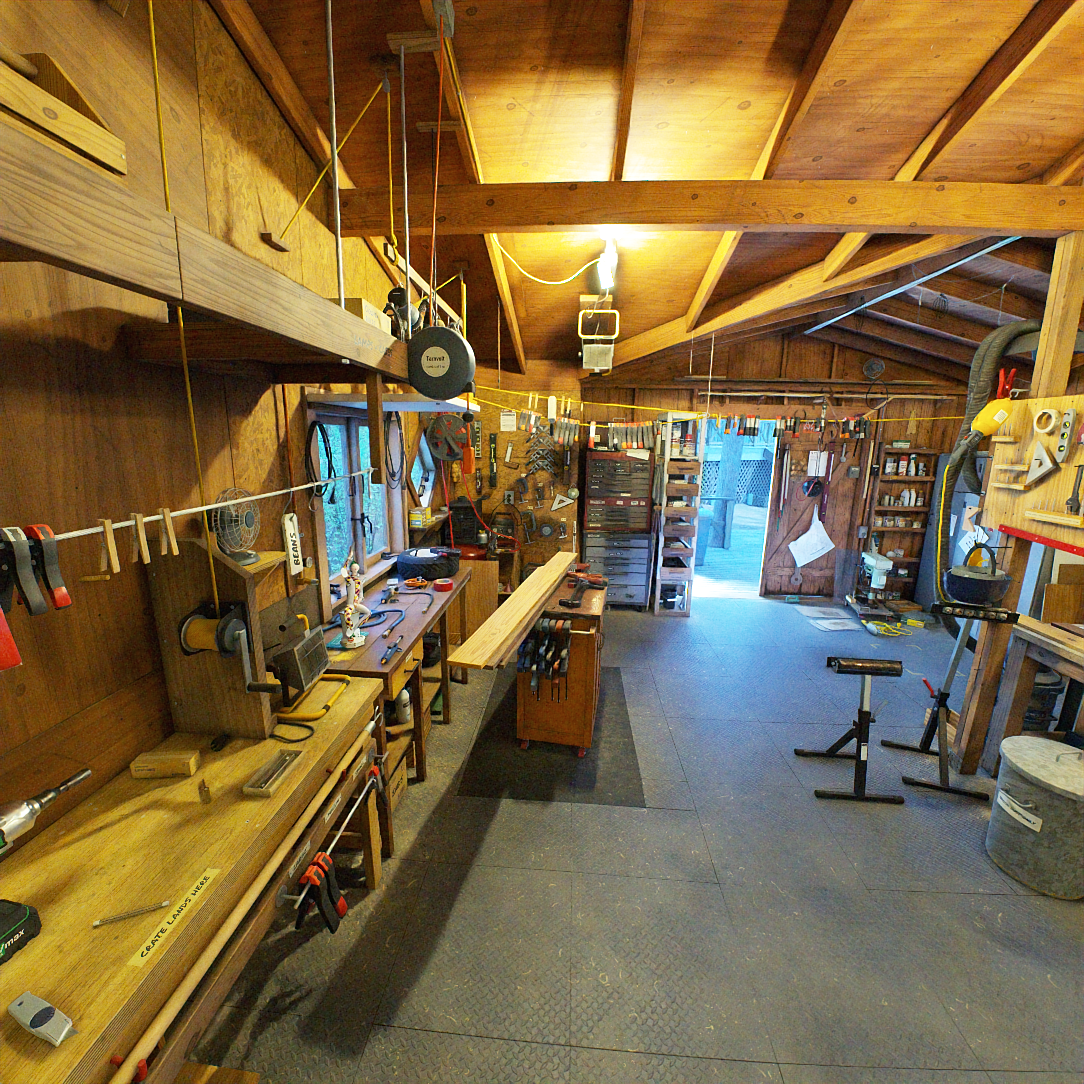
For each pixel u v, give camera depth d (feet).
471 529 13.835
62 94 2.522
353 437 8.779
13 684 3.213
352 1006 4.779
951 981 5.000
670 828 7.183
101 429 3.816
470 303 11.375
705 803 7.694
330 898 4.229
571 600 8.378
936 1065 4.270
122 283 1.999
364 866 6.443
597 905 5.949
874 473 16.522
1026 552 7.446
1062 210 6.424
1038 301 10.418
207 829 3.489
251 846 3.379
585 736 8.652
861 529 16.968
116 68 3.729
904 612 16.372
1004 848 6.328
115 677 4.000
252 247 5.545
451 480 15.227
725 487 25.853
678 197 6.789
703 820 7.340
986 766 8.312
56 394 3.450
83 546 3.700
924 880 6.254
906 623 15.448
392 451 10.580
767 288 10.032
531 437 14.975
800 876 6.353
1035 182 6.841
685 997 4.913
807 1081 4.194
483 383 14.812
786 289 9.751
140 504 4.209
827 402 15.664
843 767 8.554
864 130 6.318
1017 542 7.425
